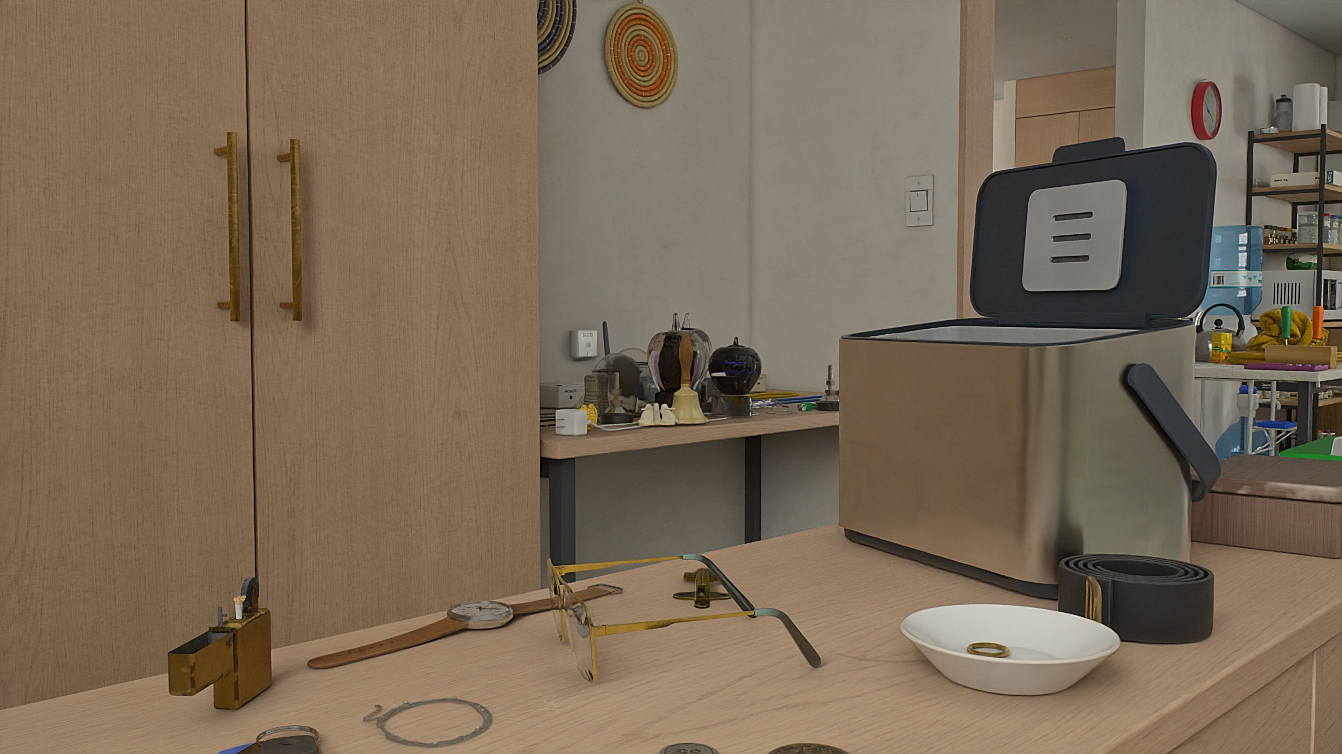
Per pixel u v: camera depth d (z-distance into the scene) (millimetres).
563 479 1933
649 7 2807
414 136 1686
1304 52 6467
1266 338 4012
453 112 1733
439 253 1724
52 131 1339
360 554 1648
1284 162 6290
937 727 543
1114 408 773
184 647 540
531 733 536
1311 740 763
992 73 2768
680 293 2947
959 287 2715
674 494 2958
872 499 927
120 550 1411
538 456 1874
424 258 1706
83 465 1377
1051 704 575
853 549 944
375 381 1655
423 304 1708
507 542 1835
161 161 1429
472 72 1755
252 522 1530
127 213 1402
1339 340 6420
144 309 1421
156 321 1432
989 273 1014
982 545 811
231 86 1489
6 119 1305
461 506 1769
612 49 2727
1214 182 815
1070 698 584
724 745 521
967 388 822
